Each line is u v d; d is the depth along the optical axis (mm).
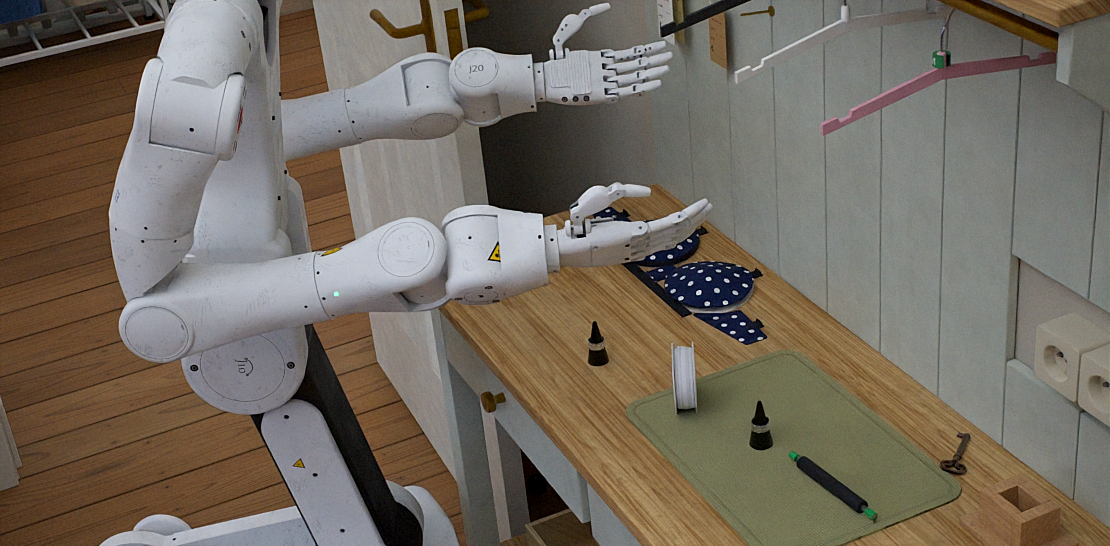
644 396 2079
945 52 1548
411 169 2873
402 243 1793
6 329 3956
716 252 2386
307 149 2247
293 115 2231
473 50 2219
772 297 2260
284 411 2137
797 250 2233
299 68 5259
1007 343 1848
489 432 2856
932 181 1884
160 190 1739
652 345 2183
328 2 3095
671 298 2270
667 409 2043
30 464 3442
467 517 2664
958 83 1783
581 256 1807
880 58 1910
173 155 1718
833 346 2137
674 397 1986
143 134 1706
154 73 1700
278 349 2050
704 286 2256
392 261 1788
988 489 1768
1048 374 1736
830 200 2111
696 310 2247
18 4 5282
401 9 2619
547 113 3000
